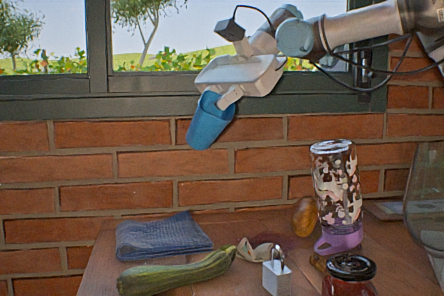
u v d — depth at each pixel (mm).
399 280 524
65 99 784
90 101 794
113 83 804
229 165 873
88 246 845
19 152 788
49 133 793
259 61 685
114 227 744
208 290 510
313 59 708
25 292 834
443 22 532
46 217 819
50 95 781
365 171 935
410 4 547
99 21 779
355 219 580
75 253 842
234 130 860
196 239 645
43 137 789
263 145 880
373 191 948
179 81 828
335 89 893
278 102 865
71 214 828
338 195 567
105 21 783
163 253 614
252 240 677
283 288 484
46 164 799
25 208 805
